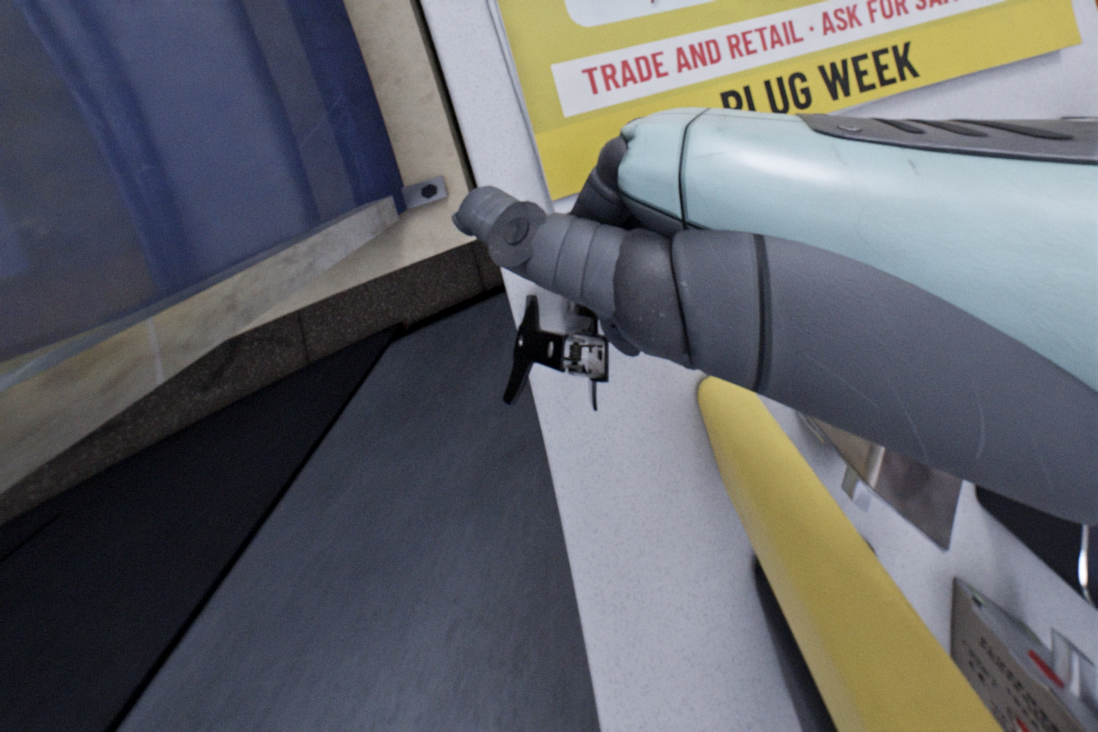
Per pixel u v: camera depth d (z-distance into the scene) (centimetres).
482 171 13.4
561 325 13.9
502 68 13.7
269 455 67.0
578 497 13.8
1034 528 16.9
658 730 14.2
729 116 6.6
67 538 70.3
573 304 11.4
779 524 10.8
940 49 18.6
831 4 17.2
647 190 5.3
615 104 14.2
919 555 17.2
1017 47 19.7
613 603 14.0
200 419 86.5
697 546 14.9
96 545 66.0
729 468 12.9
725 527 15.2
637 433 14.5
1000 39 19.5
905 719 8.5
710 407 14.0
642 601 14.3
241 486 63.3
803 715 13.8
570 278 5.1
